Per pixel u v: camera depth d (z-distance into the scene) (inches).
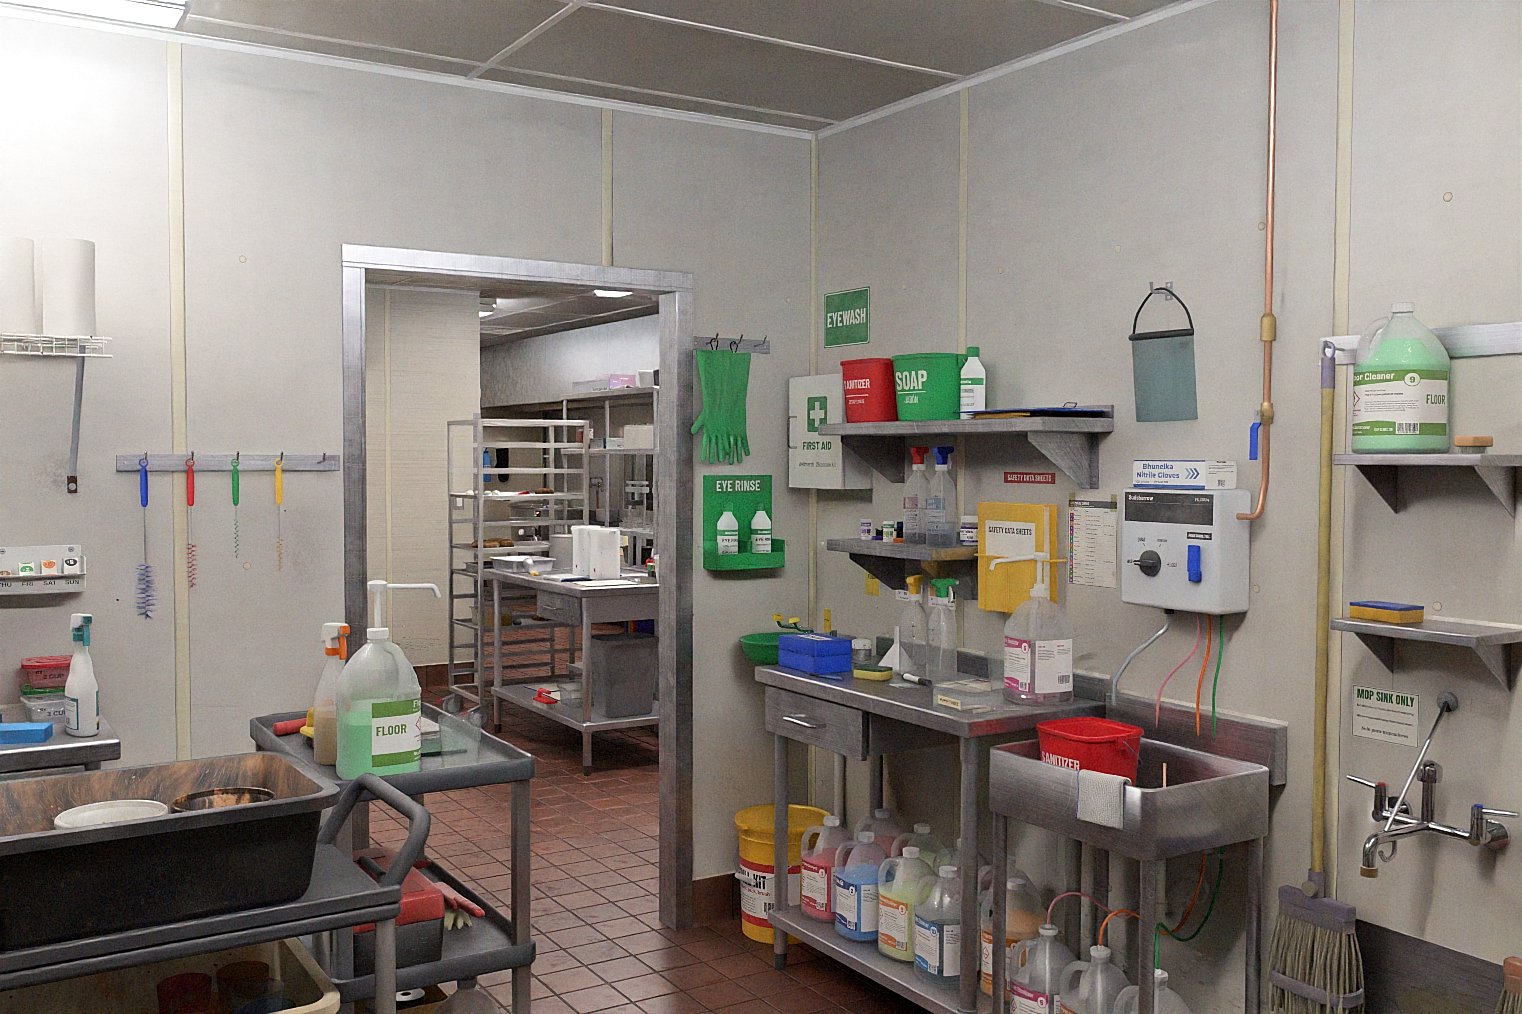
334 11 129.16
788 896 164.85
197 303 137.96
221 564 140.07
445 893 116.30
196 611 138.94
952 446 154.98
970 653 151.69
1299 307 115.84
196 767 92.10
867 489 169.00
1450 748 105.09
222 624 140.33
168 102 135.81
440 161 150.86
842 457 165.30
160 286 136.07
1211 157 123.39
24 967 73.32
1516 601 100.54
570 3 126.26
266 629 142.68
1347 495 112.27
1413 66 106.67
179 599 137.94
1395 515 108.65
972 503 152.22
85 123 131.98
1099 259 135.26
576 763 262.34
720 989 151.47
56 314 123.36
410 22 132.36
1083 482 136.27
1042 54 141.48
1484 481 98.36
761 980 154.13
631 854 202.64
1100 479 135.68
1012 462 146.54
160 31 134.97
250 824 81.32
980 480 151.00
